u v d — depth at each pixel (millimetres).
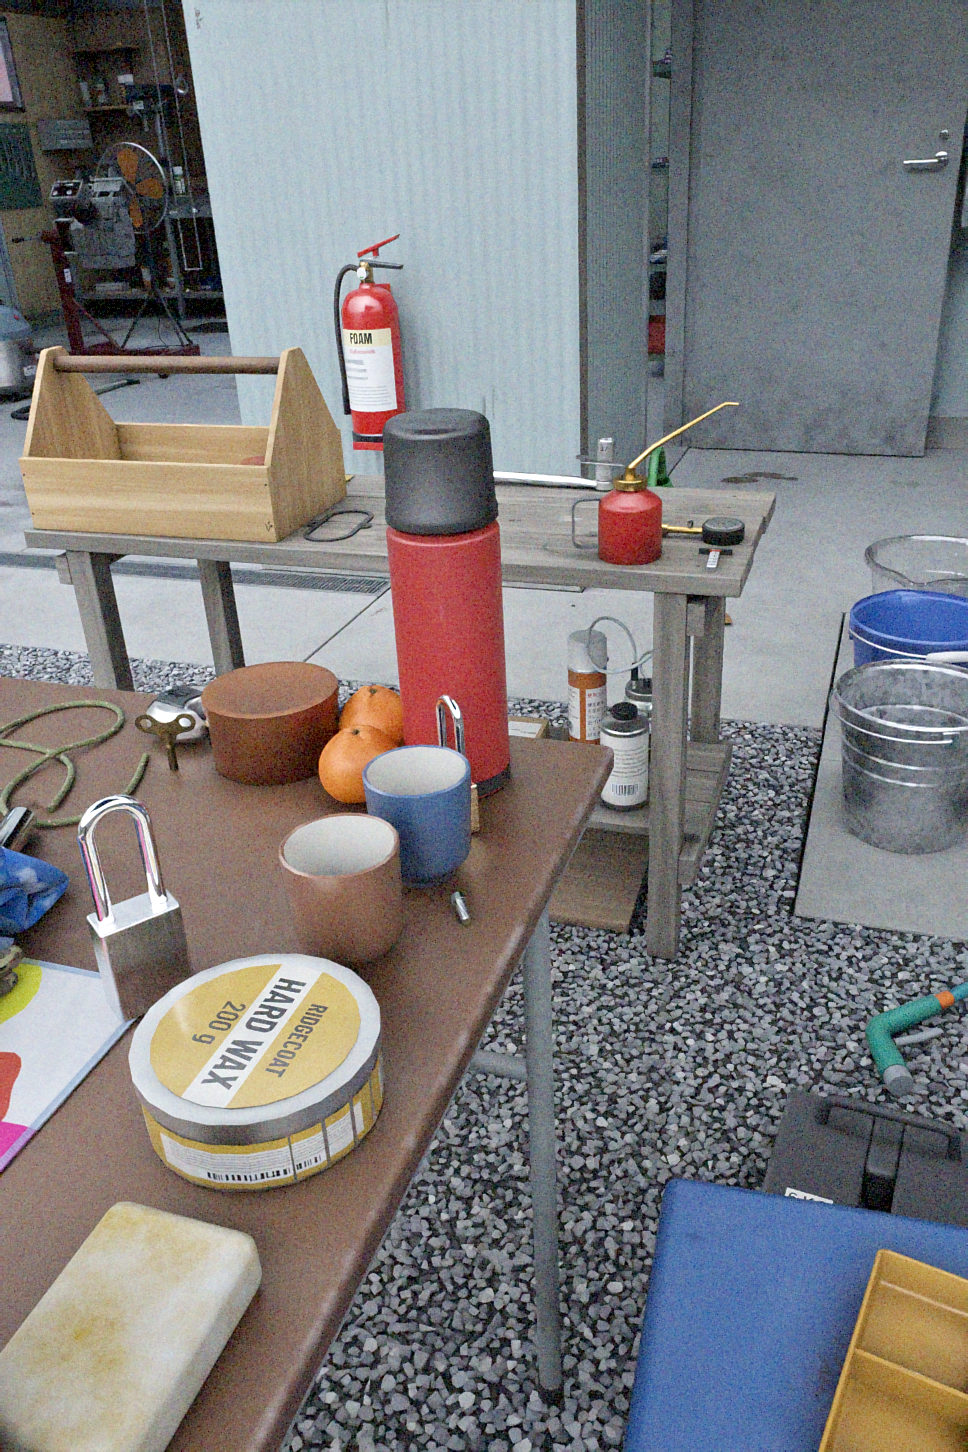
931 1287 715
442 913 704
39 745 934
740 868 1962
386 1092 572
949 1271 743
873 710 2089
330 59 2789
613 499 1482
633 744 1705
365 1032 545
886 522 3622
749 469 4266
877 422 4291
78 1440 393
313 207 2959
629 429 3560
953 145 3827
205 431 1884
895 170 3918
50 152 8848
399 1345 1208
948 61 3732
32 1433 398
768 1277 746
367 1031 546
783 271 4180
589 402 3066
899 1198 1271
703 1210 794
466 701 785
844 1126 1365
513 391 3004
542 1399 1142
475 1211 1354
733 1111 1476
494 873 740
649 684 1863
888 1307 717
